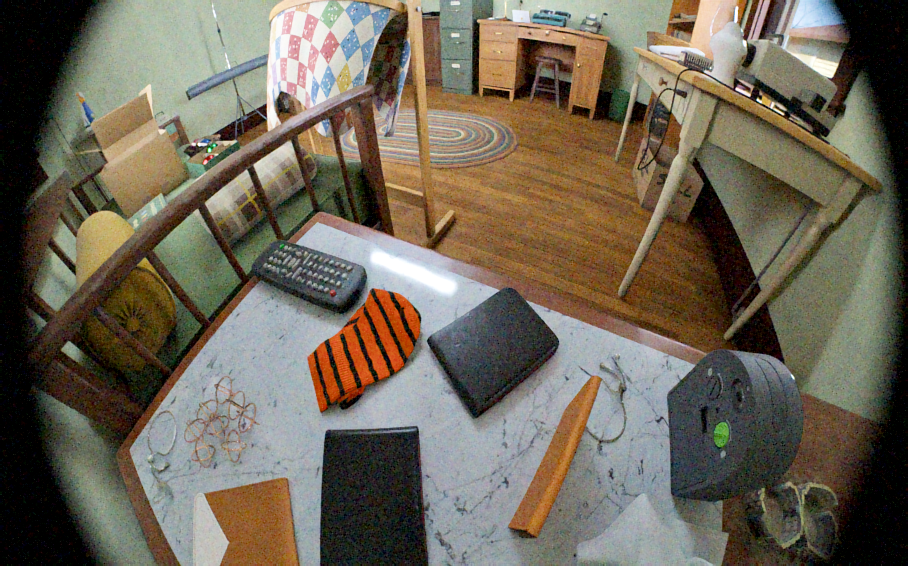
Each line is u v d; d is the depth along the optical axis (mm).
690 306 946
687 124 535
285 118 2767
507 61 2370
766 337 651
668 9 1740
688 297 977
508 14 2521
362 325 273
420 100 769
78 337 215
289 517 158
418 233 1226
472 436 214
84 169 1100
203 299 395
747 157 483
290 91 632
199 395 216
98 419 178
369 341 261
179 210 268
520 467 196
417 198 1046
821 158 349
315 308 297
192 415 201
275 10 541
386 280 323
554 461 152
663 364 245
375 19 564
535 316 273
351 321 282
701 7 956
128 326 248
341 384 227
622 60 2313
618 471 186
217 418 187
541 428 216
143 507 132
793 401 98
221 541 131
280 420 213
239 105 2273
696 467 146
